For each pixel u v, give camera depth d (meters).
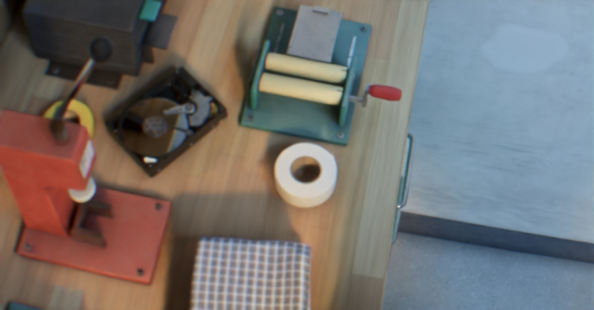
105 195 1.064
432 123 1.754
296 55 1.208
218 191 1.127
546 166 1.870
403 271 2.097
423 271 2.111
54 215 0.964
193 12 1.268
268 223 1.123
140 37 1.148
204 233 1.089
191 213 1.099
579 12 1.456
